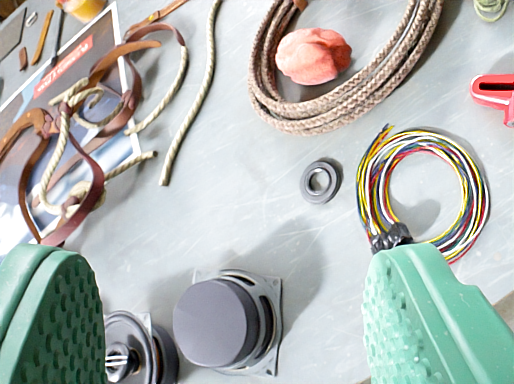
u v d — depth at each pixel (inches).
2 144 20.80
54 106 21.91
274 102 16.47
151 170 17.57
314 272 13.57
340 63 17.62
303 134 16.27
